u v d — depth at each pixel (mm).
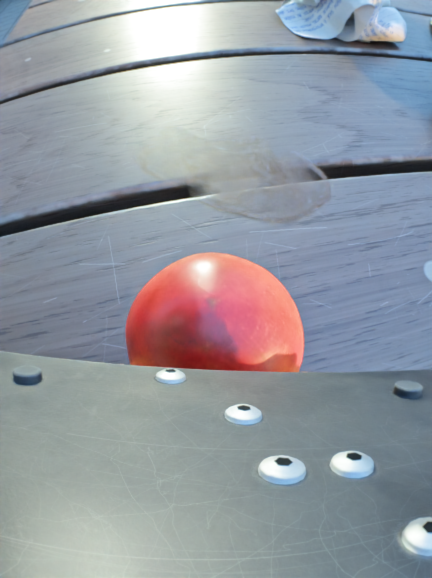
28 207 195
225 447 52
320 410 66
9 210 194
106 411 61
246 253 177
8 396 60
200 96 244
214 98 243
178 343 104
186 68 266
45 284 170
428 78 275
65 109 243
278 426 60
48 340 155
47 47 310
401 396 71
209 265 116
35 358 82
